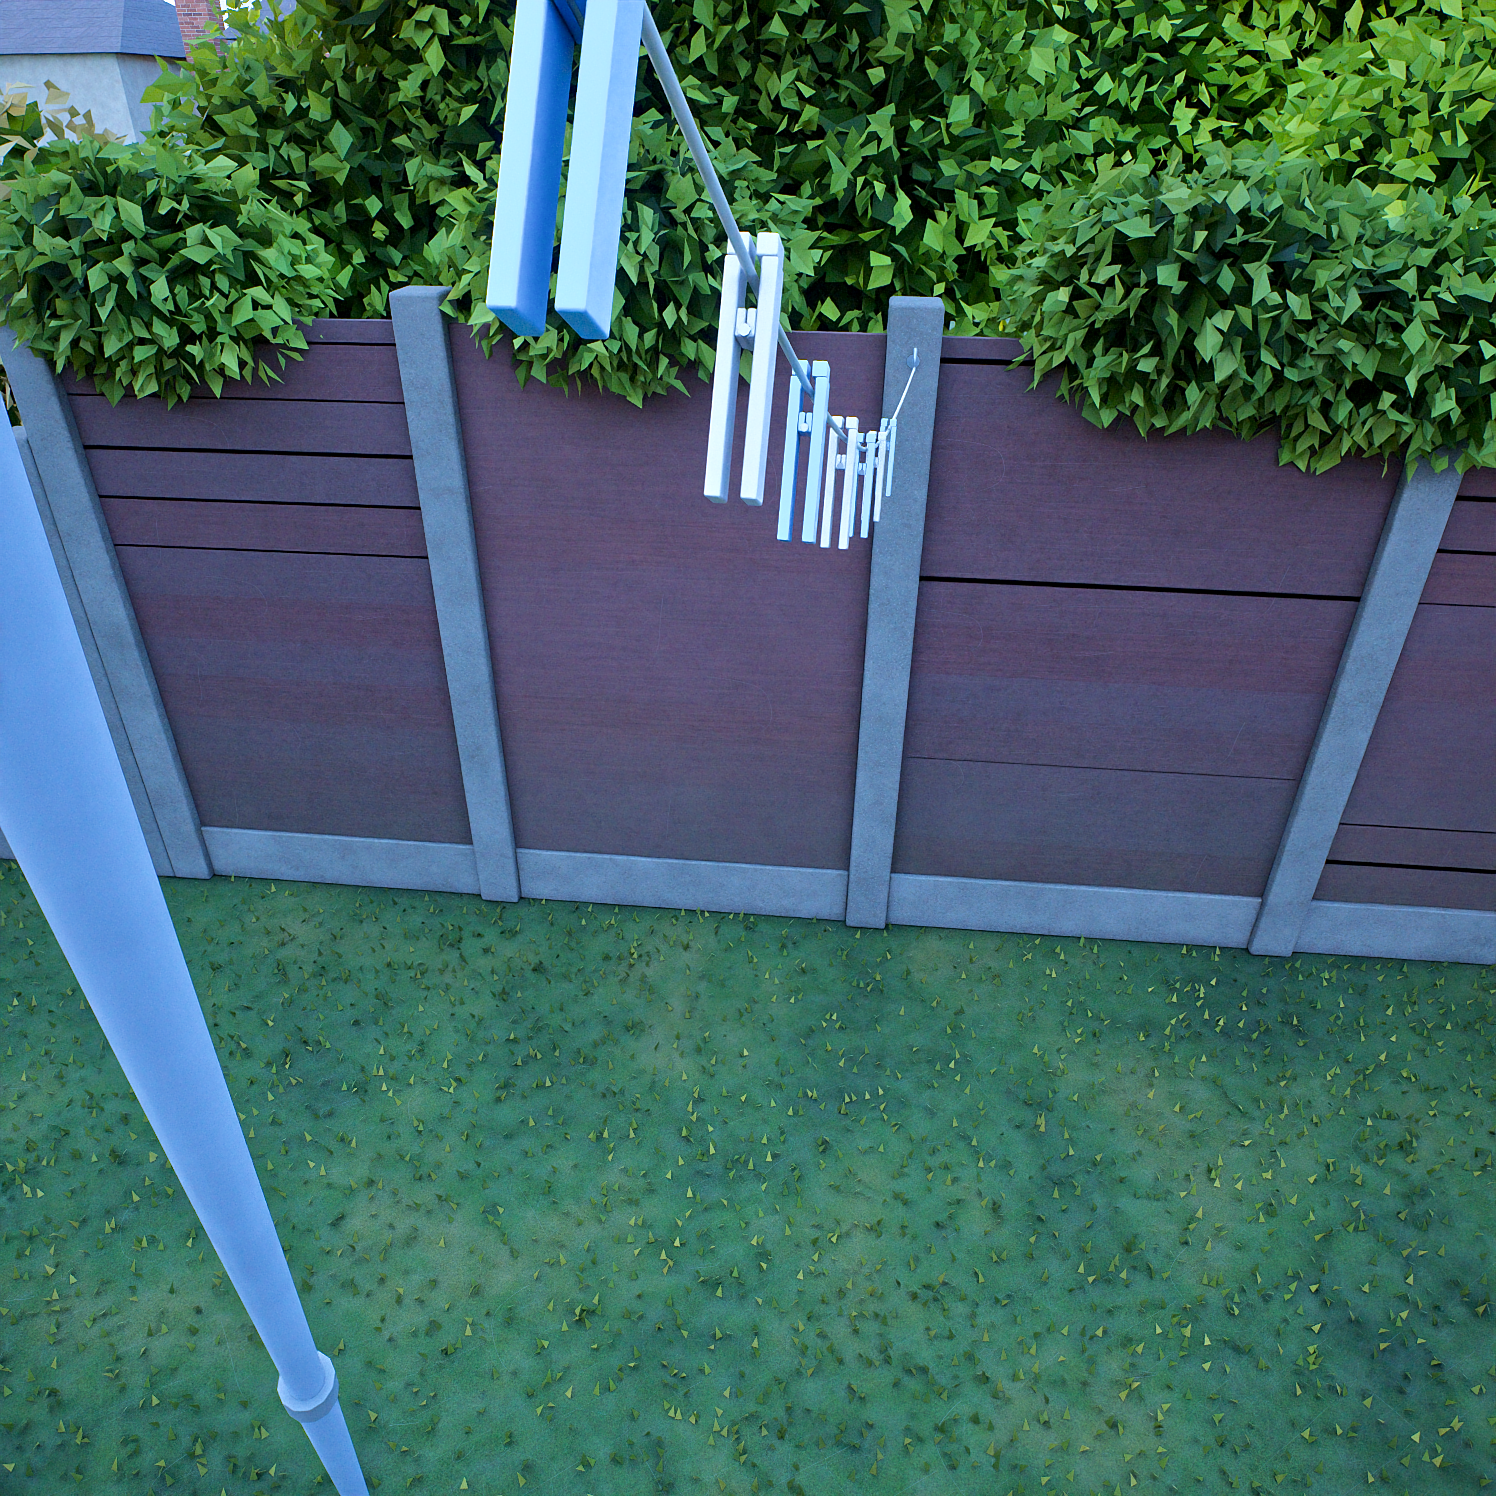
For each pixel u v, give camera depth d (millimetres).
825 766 2459
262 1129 2117
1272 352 1773
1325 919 2532
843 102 2332
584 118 184
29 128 2543
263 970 2512
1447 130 1988
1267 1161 2071
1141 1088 2228
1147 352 1837
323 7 2150
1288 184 1802
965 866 2566
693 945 2604
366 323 2043
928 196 2267
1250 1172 2049
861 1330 1776
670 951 2584
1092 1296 1830
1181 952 2595
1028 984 2496
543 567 2271
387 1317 1787
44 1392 1669
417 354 2032
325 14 2159
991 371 1975
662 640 2333
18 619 152
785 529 549
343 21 2205
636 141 1772
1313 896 2511
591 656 2371
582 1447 1613
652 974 2515
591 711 2445
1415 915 2500
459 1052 2299
